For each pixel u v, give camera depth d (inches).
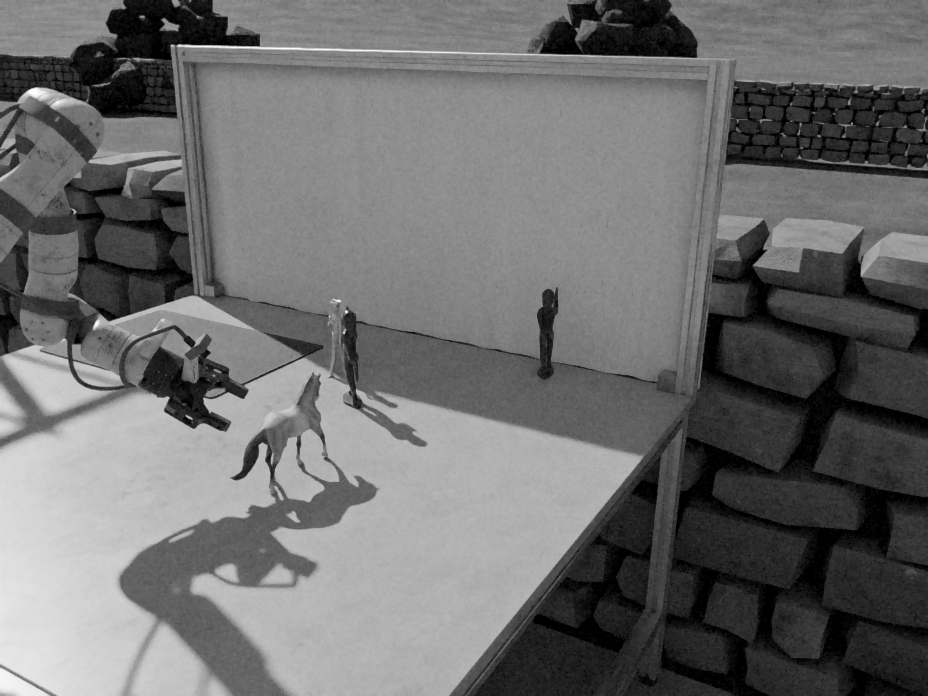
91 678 40.02
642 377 76.29
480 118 76.79
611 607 87.74
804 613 77.66
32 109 47.32
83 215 115.38
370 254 87.13
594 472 59.83
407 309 87.15
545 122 73.90
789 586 78.13
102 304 115.10
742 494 77.57
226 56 87.16
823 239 72.81
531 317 80.28
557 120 73.24
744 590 80.03
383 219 85.34
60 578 47.31
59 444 62.67
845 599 75.34
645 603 85.63
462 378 76.00
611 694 69.70
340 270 89.67
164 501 55.26
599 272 75.49
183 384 55.59
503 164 77.23
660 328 74.25
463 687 40.52
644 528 83.02
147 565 48.59
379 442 63.76
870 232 292.58
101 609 44.82
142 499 55.46
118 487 56.87
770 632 83.67
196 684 39.75
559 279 77.54
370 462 60.74
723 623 82.06
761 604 81.12
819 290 70.44
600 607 88.22
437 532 52.28
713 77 64.40
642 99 69.39
